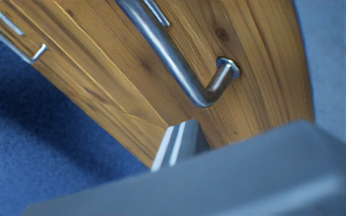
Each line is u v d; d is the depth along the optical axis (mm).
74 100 750
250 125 213
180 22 159
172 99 287
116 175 1099
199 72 199
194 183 58
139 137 608
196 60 187
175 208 54
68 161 958
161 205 57
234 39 138
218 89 157
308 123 52
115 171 1090
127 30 215
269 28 110
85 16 238
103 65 333
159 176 68
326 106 98
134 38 220
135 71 285
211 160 61
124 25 210
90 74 409
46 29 342
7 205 875
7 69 746
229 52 152
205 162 62
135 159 1129
